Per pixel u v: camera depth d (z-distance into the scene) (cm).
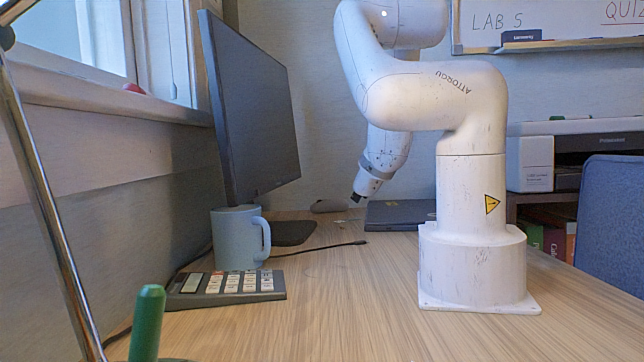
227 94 64.0
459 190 46.8
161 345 41.1
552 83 120.6
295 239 78.4
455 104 44.8
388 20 58.0
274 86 93.6
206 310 49.3
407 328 42.3
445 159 47.7
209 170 95.4
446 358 36.3
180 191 75.2
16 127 24.6
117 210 51.9
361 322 44.1
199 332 43.5
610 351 36.5
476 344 38.5
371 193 83.2
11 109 24.5
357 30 50.9
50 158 37.5
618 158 59.6
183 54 82.6
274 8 117.3
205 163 87.4
